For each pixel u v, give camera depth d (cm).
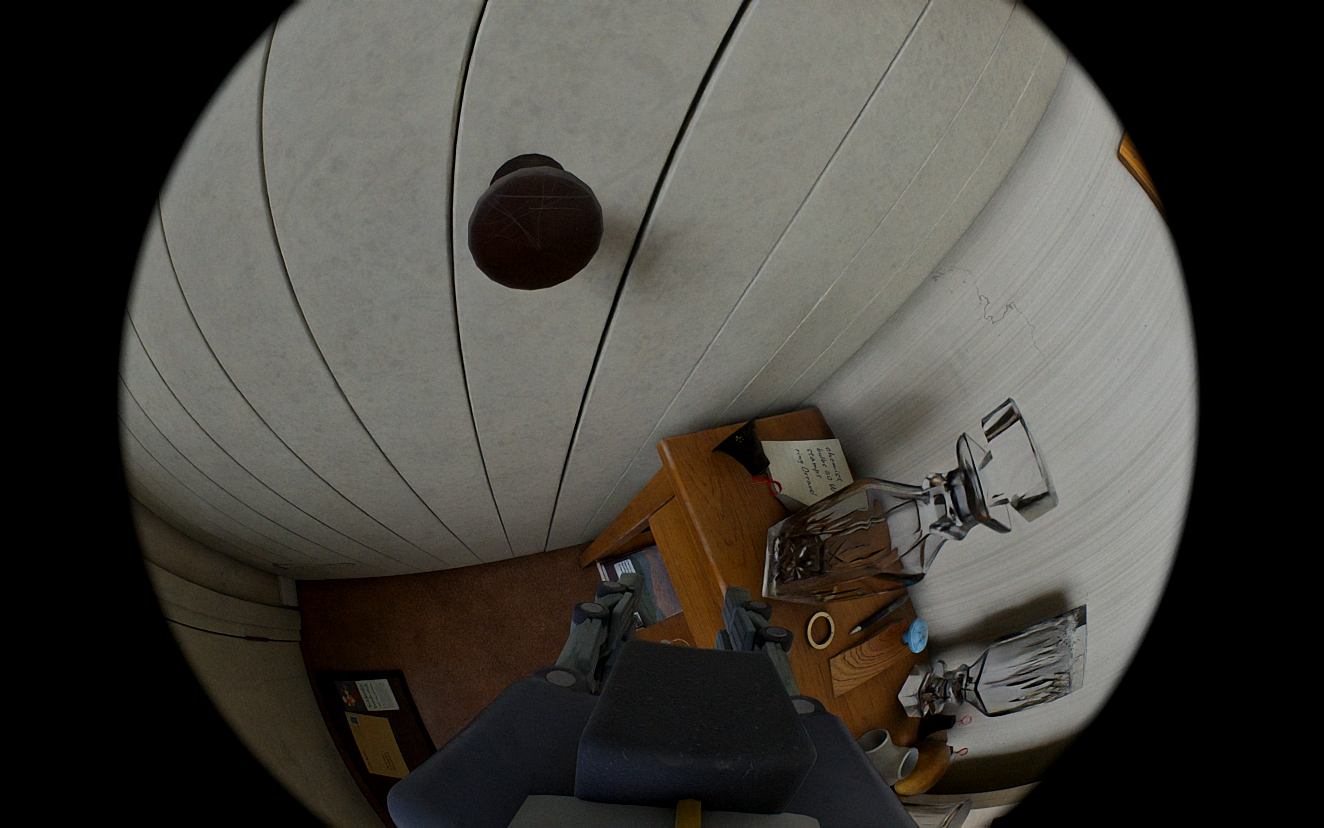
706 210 15.8
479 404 22.6
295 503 21.4
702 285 20.9
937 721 17.9
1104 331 9.9
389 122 6.2
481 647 66.3
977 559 25.4
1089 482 12.2
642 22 6.5
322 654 39.3
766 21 6.8
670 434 41.6
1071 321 14.1
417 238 11.0
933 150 13.9
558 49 6.7
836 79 9.5
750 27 7.1
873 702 21.8
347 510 27.5
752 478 34.6
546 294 17.0
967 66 6.3
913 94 9.8
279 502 19.7
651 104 9.9
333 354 12.9
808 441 40.7
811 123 12.0
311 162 5.2
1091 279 10.2
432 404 20.4
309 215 6.8
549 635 75.8
